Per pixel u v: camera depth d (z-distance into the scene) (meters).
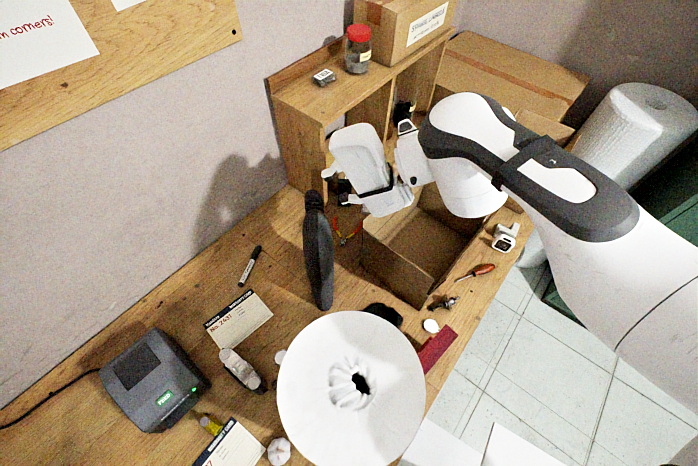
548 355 1.676
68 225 0.631
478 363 1.641
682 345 0.224
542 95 1.282
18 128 0.485
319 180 0.980
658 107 1.189
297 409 0.413
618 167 1.241
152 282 0.895
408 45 0.927
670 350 0.230
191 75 0.661
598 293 0.267
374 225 0.855
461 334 0.858
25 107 0.478
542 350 1.689
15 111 0.472
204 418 0.689
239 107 0.802
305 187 1.071
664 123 1.100
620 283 0.255
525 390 1.578
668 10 1.136
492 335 1.724
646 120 1.106
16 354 0.692
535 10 1.372
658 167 1.460
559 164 0.291
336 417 0.409
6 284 0.600
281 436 0.716
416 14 0.871
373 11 0.839
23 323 0.667
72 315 0.749
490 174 0.328
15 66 0.446
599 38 1.300
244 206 1.033
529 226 1.068
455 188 0.417
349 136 0.498
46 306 0.686
